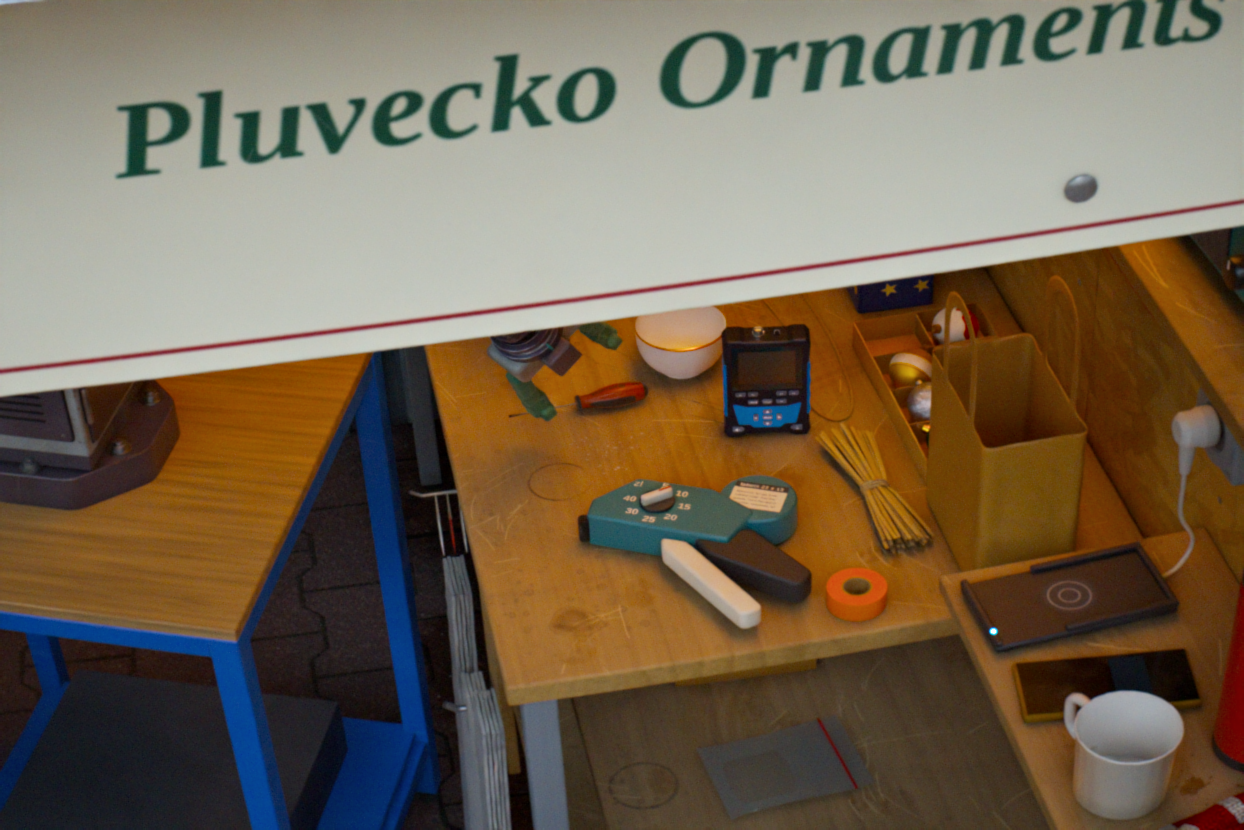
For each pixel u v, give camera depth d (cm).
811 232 82.0
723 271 82.2
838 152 80.6
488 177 78.8
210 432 259.9
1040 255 84.2
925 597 222.8
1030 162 82.1
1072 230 83.9
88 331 79.3
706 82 78.4
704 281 82.3
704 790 251.0
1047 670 195.0
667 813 248.2
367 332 81.1
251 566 239.1
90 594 235.9
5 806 283.0
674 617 222.8
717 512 230.3
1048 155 82.1
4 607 235.5
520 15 76.0
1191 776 183.3
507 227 79.9
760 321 266.0
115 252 78.0
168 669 340.2
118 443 249.6
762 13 77.4
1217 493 207.8
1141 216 84.1
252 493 249.9
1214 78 81.7
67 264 77.9
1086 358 240.9
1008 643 198.2
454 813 311.6
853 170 81.0
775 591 223.0
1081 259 238.7
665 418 251.1
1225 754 183.2
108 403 248.8
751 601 219.5
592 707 264.1
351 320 80.8
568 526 236.0
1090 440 242.5
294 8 74.6
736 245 81.8
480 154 78.3
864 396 252.3
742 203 80.9
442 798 314.5
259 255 78.9
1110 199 83.5
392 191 78.5
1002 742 254.2
